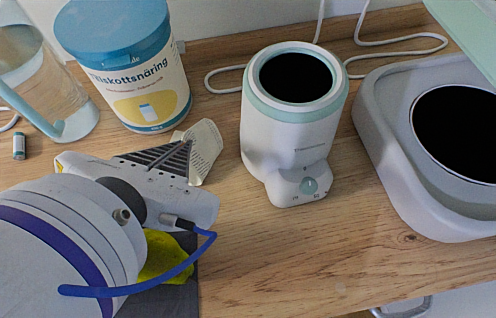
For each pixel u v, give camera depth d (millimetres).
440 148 359
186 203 216
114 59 289
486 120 376
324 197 365
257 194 371
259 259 331
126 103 359
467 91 387
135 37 291
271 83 334
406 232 339
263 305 307
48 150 421
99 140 426
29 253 114
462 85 386
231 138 417
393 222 345
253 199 368
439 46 483
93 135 431
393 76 397
